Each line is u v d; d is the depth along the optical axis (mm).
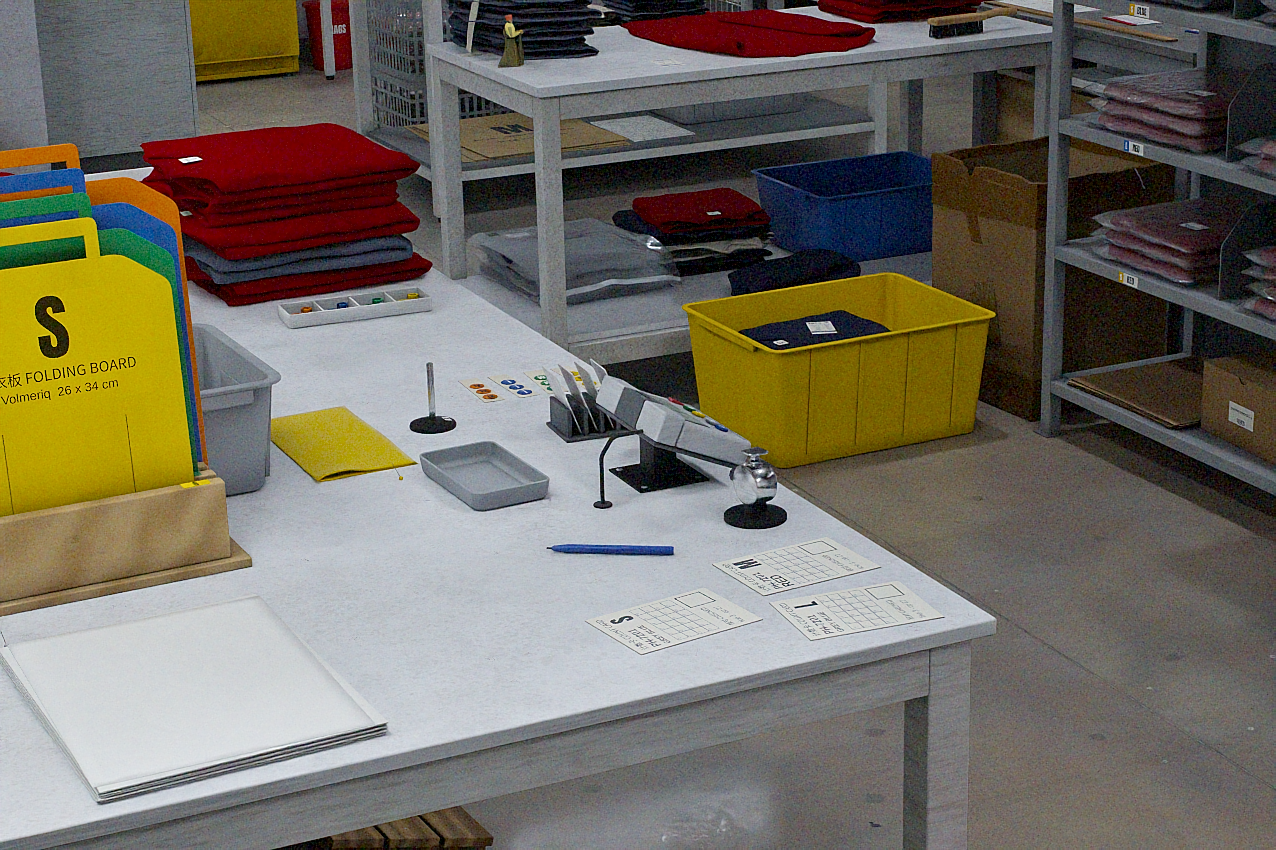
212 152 3679
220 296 3624
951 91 9957
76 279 2451
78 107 8611
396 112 8942
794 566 2524
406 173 3634
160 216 2571
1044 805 3903
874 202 6371
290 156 3635
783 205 6513
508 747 2199
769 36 6118
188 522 2527
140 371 2498
